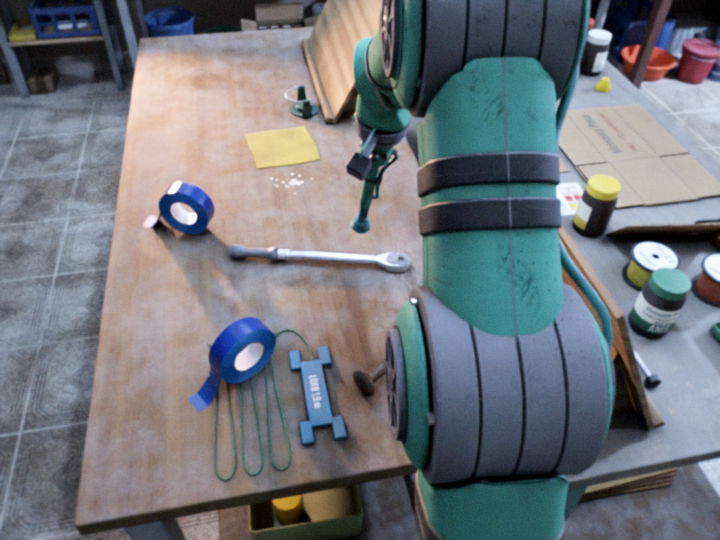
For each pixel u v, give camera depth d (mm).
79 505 737
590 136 1470
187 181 1219
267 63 1604
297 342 927
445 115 306
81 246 2330
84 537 1539
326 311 974
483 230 299
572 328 300
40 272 2224
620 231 1170
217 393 858
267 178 1231
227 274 1030
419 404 295
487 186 298
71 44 3260
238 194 1191
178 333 935
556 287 307
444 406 285
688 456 866
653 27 3080
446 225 307
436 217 313
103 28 2985
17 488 1629
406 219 1145
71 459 1693
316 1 3373
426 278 342
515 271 298
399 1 306
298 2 3357
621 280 1123
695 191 1316
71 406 1817
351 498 1400
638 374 766
